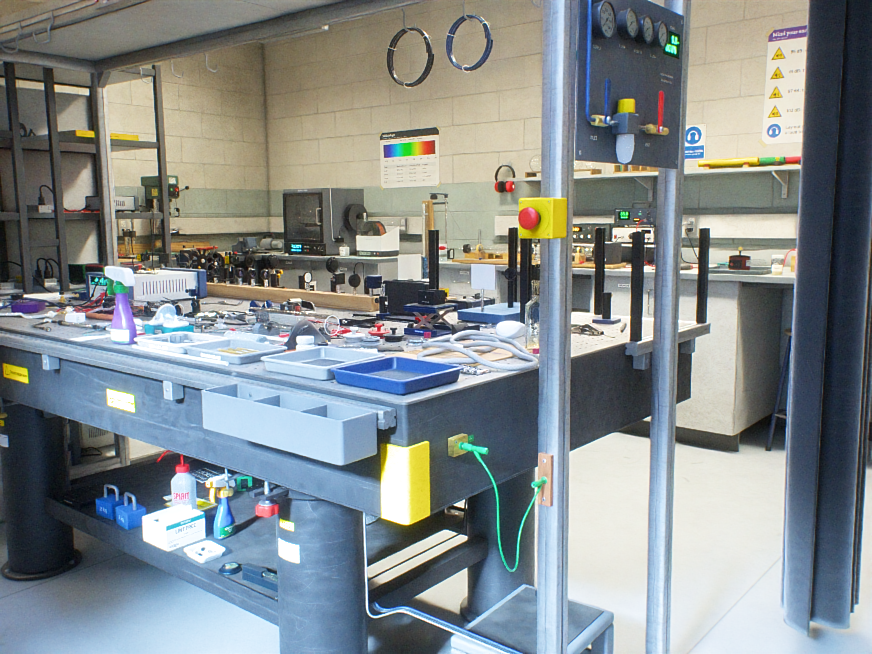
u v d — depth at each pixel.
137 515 2.455
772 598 2.548
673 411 1.930
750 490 3.522
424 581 2.129
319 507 1.746
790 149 4.370
